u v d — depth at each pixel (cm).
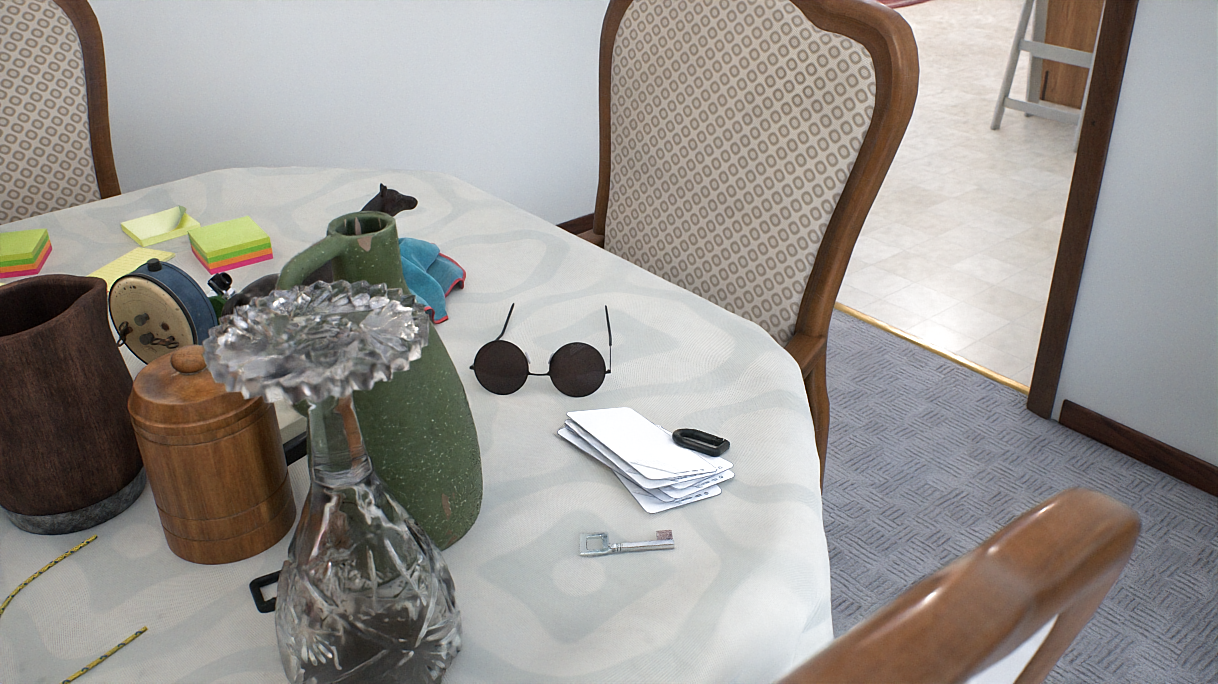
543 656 70.0
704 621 71.6
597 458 88.8
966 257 305.7
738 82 129.3
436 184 144.2
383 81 263.2
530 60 288.9
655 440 90.1
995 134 401.3
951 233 320.8
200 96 235.8
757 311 132.1
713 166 133.7
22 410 76.2
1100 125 200.2
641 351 105.7
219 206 141.9
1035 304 279.4
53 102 156.5
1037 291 286.0
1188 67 185.4
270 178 148.0
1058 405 230.0
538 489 86.4
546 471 88.5
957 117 420.2
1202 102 185.5
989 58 498.9
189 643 71.9
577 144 310.4
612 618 73.0
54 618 74.1
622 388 99.7
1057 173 364.1
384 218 72.5
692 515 83.0
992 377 247.4
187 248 130.3
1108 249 209.0
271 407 78.2
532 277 120.9
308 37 246.6
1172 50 186.6
